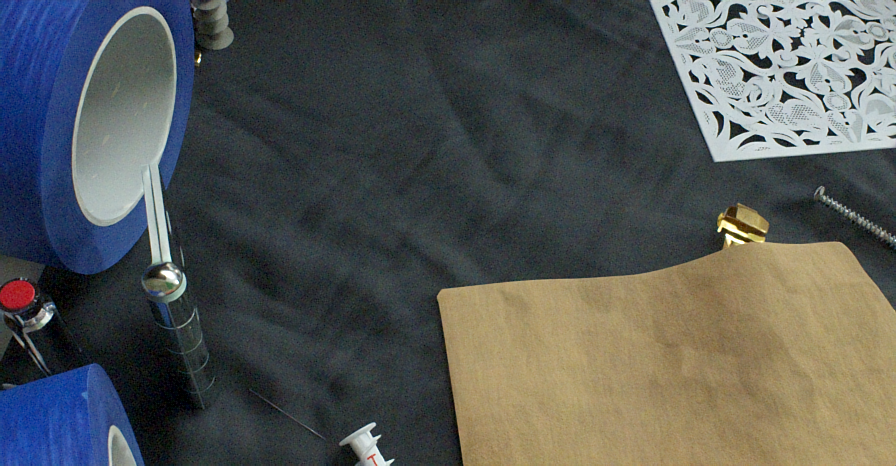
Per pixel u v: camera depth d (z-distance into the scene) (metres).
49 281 0.340
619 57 0.447
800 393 0.337
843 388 0.342
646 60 0.449
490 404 0.331
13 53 0.256
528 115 0.418
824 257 0.374
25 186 0.264
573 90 0.431
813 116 0.440
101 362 0.326
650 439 0.335
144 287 0.243
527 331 0.351
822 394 0.339
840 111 0.444
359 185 0.384
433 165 0.395
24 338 0.273
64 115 0.266
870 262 0.399
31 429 0.202
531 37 0.446
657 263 0.383
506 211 0.387
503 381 0.338
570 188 0.399
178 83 0.352
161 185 0.270
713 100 0.437
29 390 0.220
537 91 0.427
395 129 0.403
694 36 0.459
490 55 0.436
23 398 0.215
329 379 0.334
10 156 0.260
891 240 0.401
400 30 0.437
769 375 0.339
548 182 0.399
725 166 0.418
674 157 0.417
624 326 0.362
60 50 0.257
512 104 0.421
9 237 0.281
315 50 0.422
